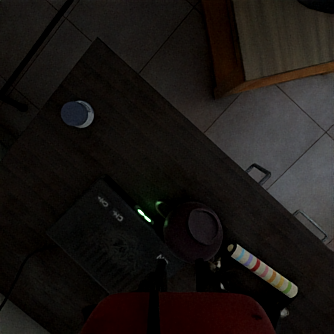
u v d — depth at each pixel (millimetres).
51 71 970
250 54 474
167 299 161
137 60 945
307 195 986
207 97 951
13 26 952
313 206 991
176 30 921
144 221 420
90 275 441
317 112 936
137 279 435
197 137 431
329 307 465
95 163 449
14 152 454
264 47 471
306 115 940
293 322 474
